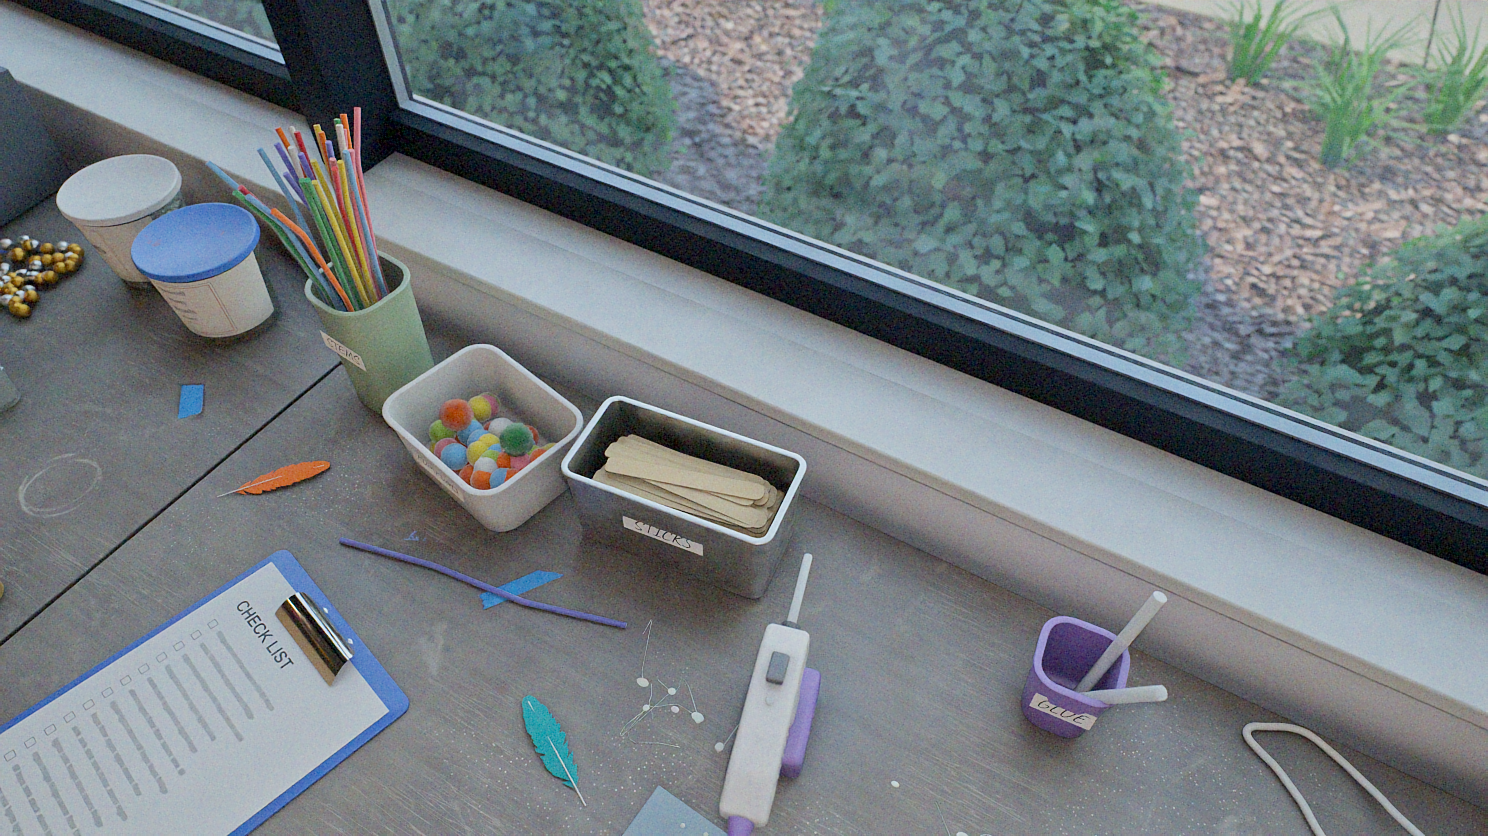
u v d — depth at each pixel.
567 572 0.906
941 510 0.920
